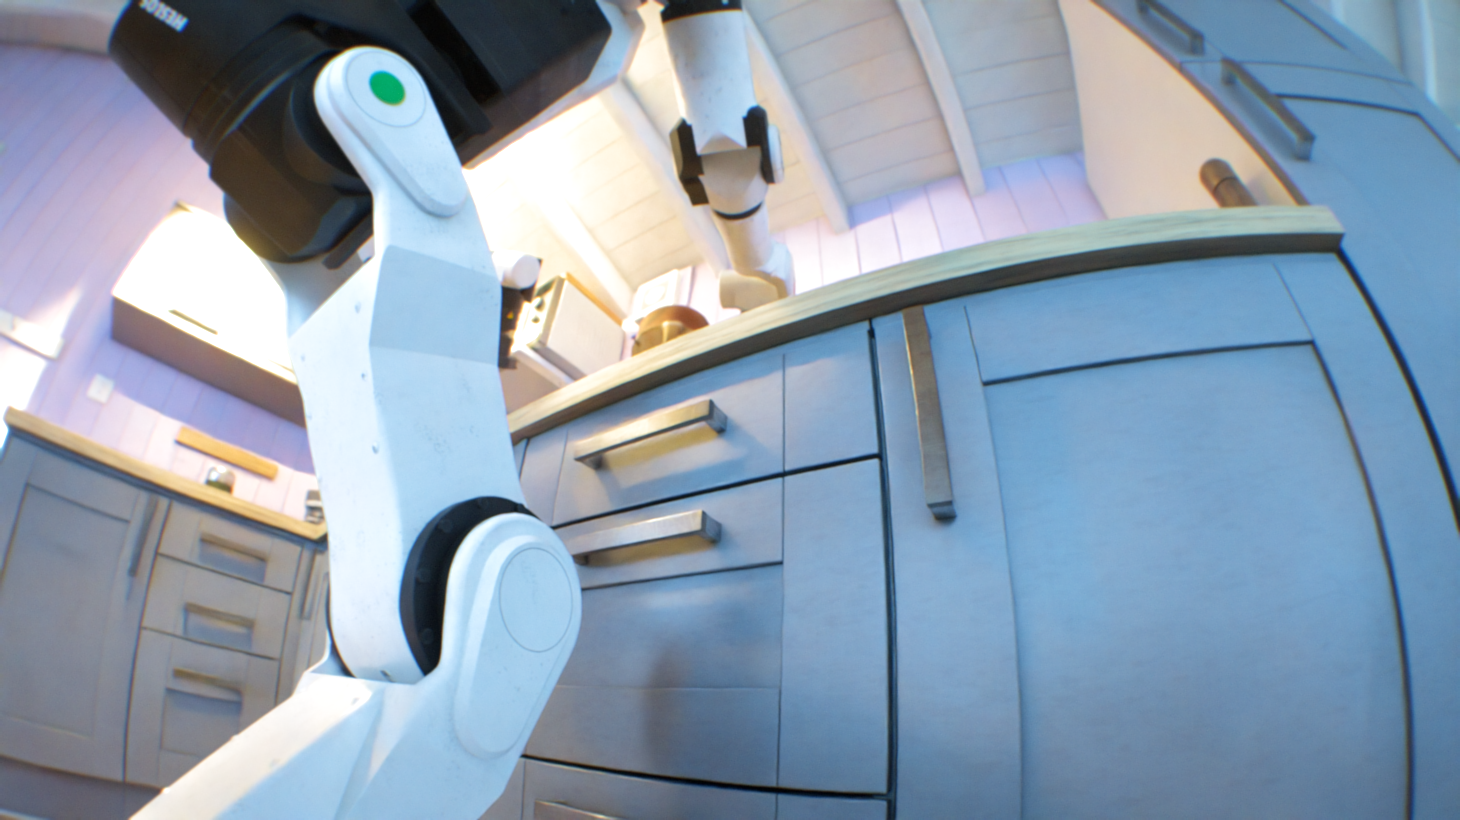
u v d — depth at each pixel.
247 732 0.237
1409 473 0.192
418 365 0.287
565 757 0.530
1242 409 0.289
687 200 1.329
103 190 0.672
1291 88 0.242
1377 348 0.212
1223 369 0.301
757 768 0.421
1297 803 0.214
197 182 1.027
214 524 0.946
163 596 0.815
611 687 0.523
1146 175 0.617
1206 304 0.309
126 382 0.963
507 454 0.359
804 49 0.956
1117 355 0.347
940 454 0.373
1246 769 0.243
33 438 0.484
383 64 0.189
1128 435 0.338
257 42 0.127
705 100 0.435
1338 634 0.222
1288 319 0.265
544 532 0.341
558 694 0.558
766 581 0.471
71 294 0.693
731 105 0.441
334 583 0.309
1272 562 0.261
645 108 1.153
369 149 0.205
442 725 0.254
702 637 0.490
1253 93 0.276
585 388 0.644
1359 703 0.202
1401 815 0.158
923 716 0.366
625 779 0.484
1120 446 0.340
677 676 0.493
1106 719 0.306
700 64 0.401
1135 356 0.339
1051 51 0.786
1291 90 0.243
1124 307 0.349
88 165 0.565
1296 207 0.243
